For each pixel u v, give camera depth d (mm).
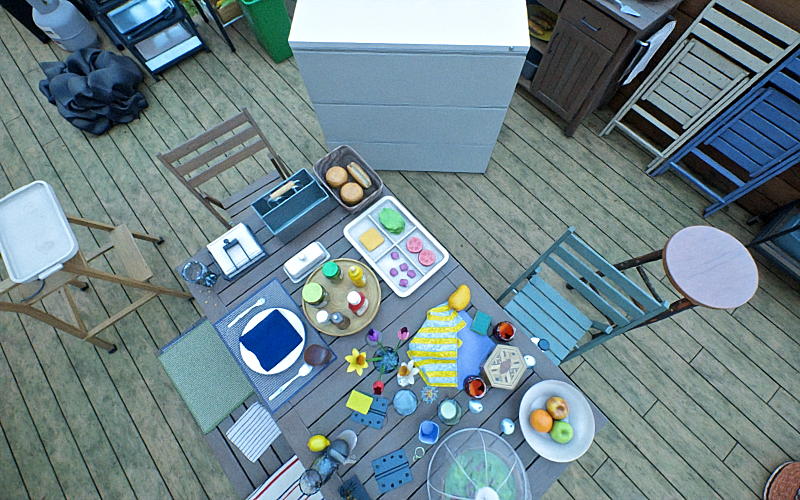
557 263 1405
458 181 2376
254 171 2427
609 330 1397
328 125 1989
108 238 2267
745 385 1910
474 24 1501
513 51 1486
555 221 2262
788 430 1828
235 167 2445
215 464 1814
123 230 1907
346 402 1226
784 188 2002
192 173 2429
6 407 1925
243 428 1453
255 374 1261
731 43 1728
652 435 1830
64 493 1782
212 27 2924
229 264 1367
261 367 1254
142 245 2247
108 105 2453
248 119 1559
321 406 1223
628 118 2473
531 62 2556
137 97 2553
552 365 1258
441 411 1169
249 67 2763
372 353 1282
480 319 1291
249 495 1381
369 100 1790
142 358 2004
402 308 1338
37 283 1562
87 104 2363
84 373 1980
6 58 2835
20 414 1911
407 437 1185
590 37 1893
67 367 1993
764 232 1929
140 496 1770
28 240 1429
